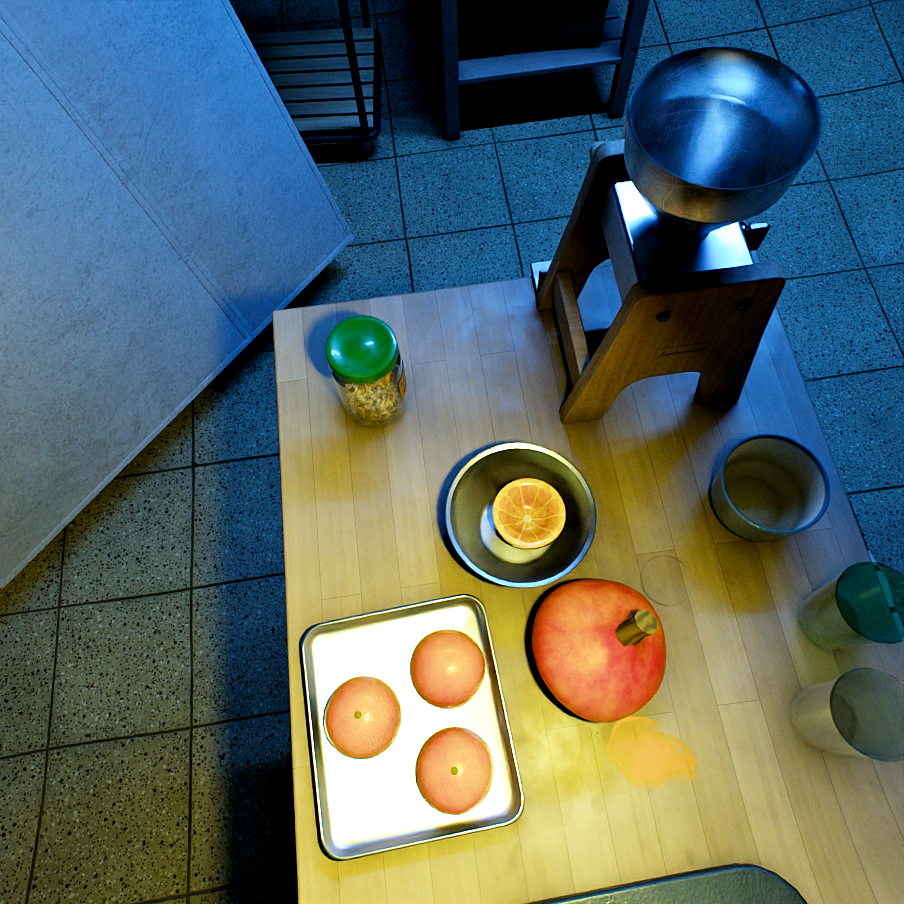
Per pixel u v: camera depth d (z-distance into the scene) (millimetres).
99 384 1535
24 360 1411
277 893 1433
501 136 2158
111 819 1494
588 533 707
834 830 650
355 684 680
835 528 752
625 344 661
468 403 821
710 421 803
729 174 621
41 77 1265
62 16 1260
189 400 1704
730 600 728
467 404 821
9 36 1222
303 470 797
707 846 647
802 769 668
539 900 631
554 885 640
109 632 1638
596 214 721
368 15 2170
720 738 680
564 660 625
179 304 1597
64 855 1474
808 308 1897
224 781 1512
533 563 745
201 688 1584
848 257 1953
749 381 820
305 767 682
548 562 736
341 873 649
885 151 2082
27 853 1480
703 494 771
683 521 760
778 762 671
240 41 1480
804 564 739
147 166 1439
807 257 1957
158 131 1430
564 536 746
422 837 649
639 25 1899
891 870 640
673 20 2314
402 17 2364
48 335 1425
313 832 662
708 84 591
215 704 1571
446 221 2046
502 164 2117
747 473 769
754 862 642
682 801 661
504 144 2146
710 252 633
